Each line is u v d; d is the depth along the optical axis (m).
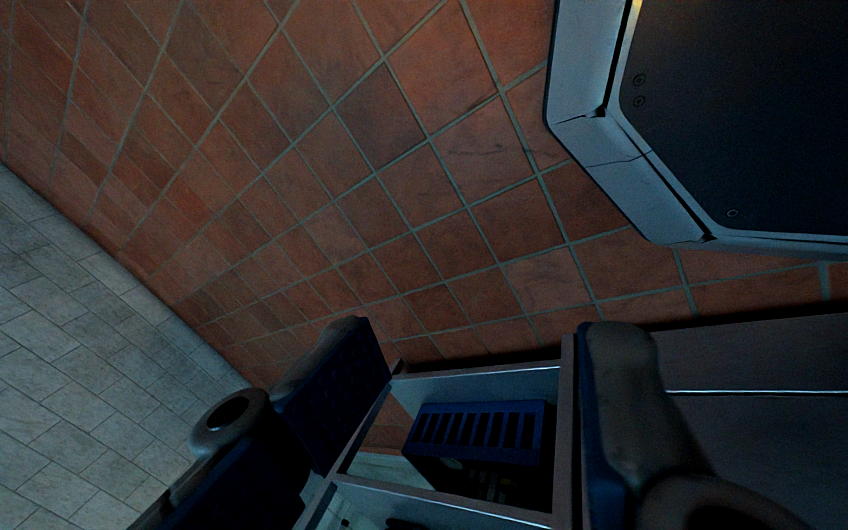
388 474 1.789
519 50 0.481
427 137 0.610
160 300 1.569
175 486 0.058
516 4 0.453
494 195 0.627
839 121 0.230
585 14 0.268
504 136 0.556
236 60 0.668
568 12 0.286
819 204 0.258
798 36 0.216
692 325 0.626
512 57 0.489
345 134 0.671
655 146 0.273
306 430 0.072
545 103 0.351
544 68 0.481
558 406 0.609
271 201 0.873
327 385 0.078
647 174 0.290
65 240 1.386
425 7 0.494
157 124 0.867
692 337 0.558
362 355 0.090
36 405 1.225
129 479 1.350
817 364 0.443
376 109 0.614
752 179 0.263
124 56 0.776
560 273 0.668
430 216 0.709
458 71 0.525
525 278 0.708
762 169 0.258
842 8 0.204
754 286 0.547
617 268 0.617
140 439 1.400
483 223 0.669
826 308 0.531
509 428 0.883
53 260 1.346
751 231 0.284
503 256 0.697
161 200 1.070
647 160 0.281
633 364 0.053
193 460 1.514
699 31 0.228
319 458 0.075
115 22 0.730
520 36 0.471
